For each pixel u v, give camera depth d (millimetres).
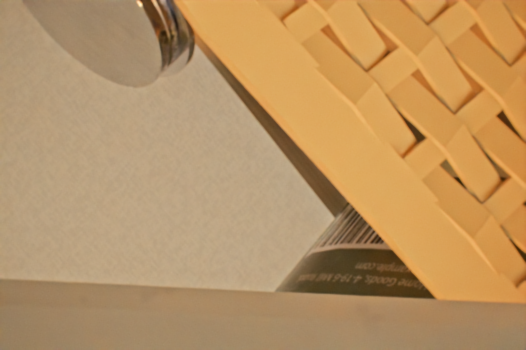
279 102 305
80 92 1072
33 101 1049
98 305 77
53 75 1060
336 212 545
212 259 1129
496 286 322
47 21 363
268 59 304
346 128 310
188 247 1117
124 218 1086
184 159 1121
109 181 1081
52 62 1061
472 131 323
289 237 1174
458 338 76
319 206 1194
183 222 1116
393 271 410
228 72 519
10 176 1034
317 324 77
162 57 335
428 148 318
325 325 77
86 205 1068
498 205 324
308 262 455
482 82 324
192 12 297
